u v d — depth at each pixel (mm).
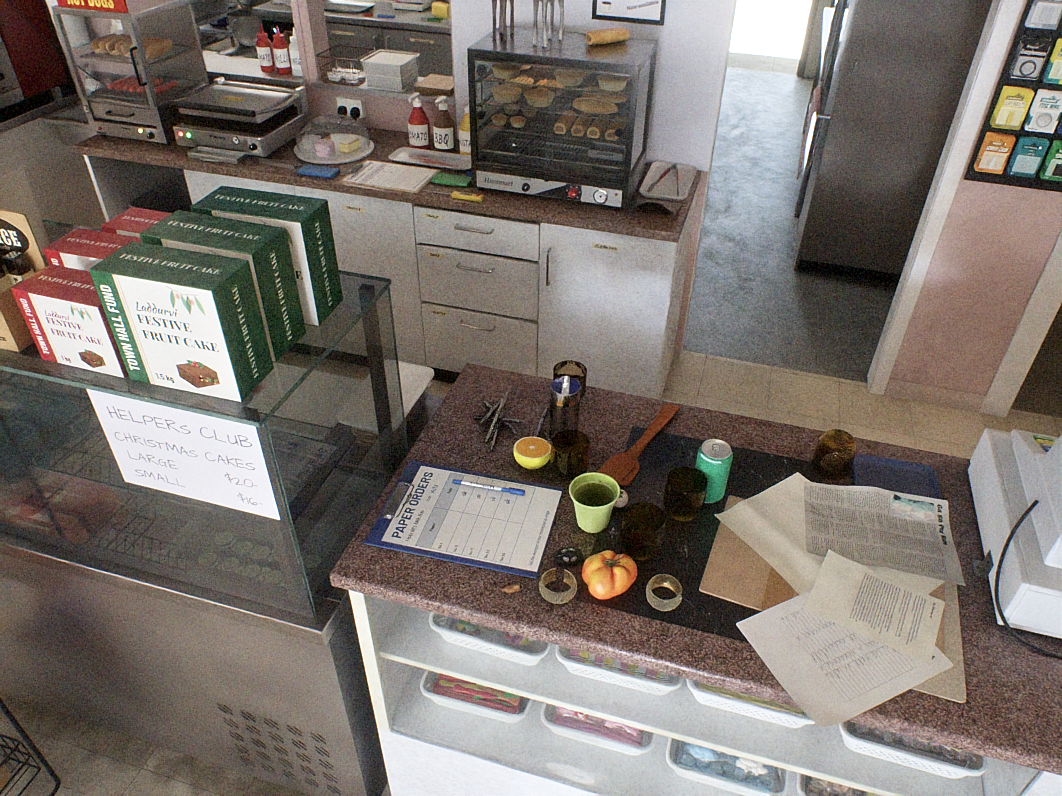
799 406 3399
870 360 3691
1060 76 2540
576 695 1531
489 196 2873
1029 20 2489
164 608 1607
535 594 1375
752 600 1370
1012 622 1328
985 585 1415
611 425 1746
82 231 1368
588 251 2826
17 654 1973
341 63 5225
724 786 1634
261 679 1675
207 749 1988
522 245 2887
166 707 1904
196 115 3084
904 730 1208
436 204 2863
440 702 1768
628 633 1316
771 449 1696
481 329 3121
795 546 1465
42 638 1870
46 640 1871
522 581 1397
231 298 1142
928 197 3037
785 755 1445
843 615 1343
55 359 1283
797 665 1274
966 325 3197
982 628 1341
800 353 3722
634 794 1639
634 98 2543
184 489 1356
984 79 2657
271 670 1637
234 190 1363
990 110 2702
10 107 3518
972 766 1399
